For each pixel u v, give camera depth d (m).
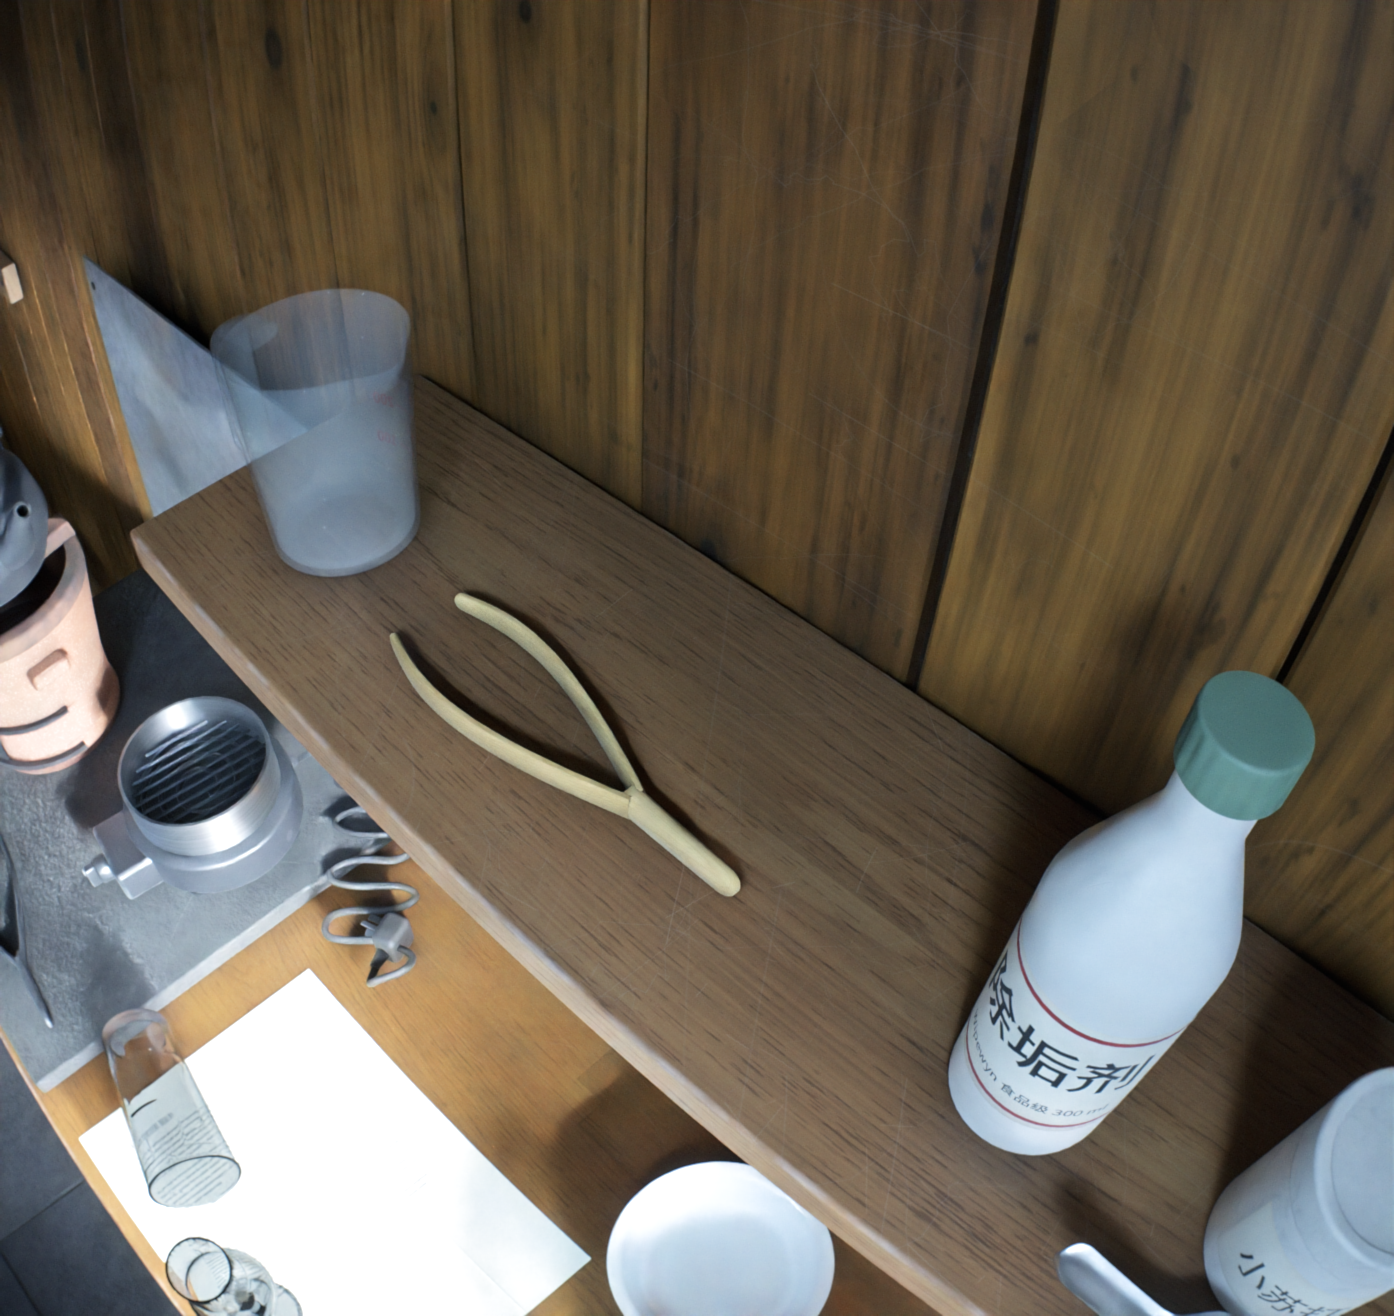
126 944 0.904
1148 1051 0.282
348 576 0.528
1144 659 0.394
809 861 0.428
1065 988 0.275
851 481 0.456
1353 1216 0.246
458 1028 0.897
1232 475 0.329
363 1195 0.787
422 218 0.571
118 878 0.897
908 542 0.451
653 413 0.523
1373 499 0.296
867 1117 0.356
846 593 0.494
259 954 0.931
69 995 0.861
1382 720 0.327
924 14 0.314
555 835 0.433
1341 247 0.261
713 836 0.435
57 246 1.129
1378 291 0.259
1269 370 0.300
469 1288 0.740
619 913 0.410
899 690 0.489
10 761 1.005
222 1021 0.882
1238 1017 0.378
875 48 0.335
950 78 0.323
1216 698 0.231
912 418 0.415
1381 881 0.354
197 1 0.621
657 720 0.474
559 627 0.509
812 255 0.406
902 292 0.387
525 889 0.415
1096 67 0.285
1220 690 0.232
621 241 0.475
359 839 1.000
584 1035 0.899
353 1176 0.797
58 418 1.551
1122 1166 0.339
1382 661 0.317
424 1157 0.814
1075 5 0.277
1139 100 0.282
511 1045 0.889
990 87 0.315
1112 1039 0.275
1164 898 0.251
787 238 0.410
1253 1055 0.366
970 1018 0.346
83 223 1.017
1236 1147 0.341
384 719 0.469
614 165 0.452
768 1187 0.771
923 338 0.391
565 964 0.394
